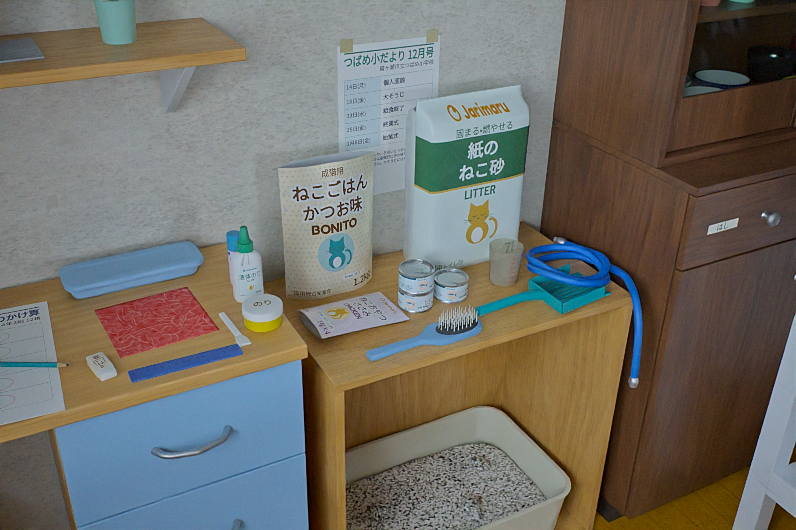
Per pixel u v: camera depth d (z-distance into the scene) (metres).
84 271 1.369
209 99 1.411
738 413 1.867
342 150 1.575
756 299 1.702
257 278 1.338
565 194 1.792
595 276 1.599
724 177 1.508
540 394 1.926
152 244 1.477
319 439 1.462
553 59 1.720
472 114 1.531
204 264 1.459
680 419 1.764
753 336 1.757
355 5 1.462
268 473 1.350
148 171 1.415
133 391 1.146
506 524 1.738
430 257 1.618
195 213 1.490
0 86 1.055
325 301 1.552
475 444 2.031
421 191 1.571
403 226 1.725
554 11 1.669
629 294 1.595
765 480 1.756
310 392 1.449
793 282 1.740
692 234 1.510
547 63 1.717
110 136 1.359
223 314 1.310
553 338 1.832
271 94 1.460
